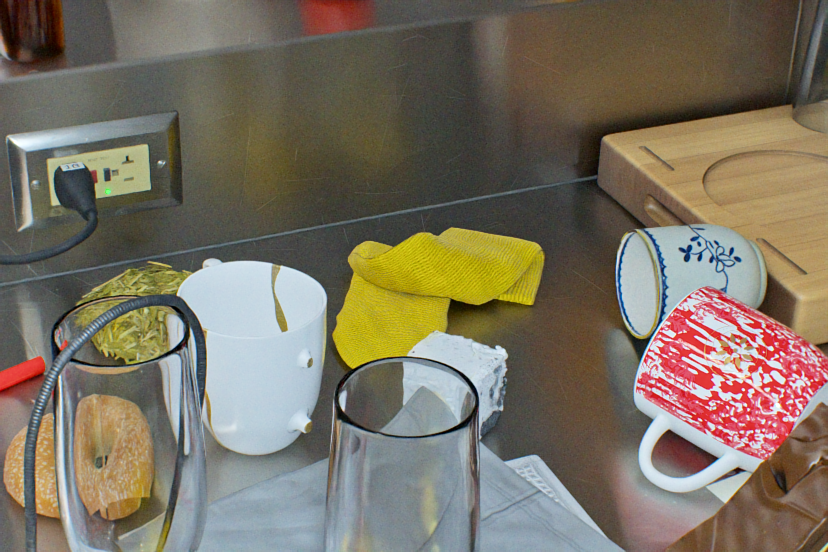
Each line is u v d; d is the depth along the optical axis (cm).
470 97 112.4
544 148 117.4
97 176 102.4
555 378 96.2
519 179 117.8
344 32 105.9
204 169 106.2
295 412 85.9
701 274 96.5
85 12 107.7
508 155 116.3
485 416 90.5
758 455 84.5
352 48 106.5
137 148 102.6
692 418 86.1
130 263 107.1
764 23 120.5
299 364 84.0
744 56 121.2
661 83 119.1
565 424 92.0
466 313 102.6
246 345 82.2
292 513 82.9
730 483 87.4
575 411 93.2
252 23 106.8
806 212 107.9
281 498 84.2
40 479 82.6
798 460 78.5
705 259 96.8
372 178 112.2
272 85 105.3
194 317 61.3
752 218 106.9
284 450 88.9
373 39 106.9
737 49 120.6
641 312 102.1
